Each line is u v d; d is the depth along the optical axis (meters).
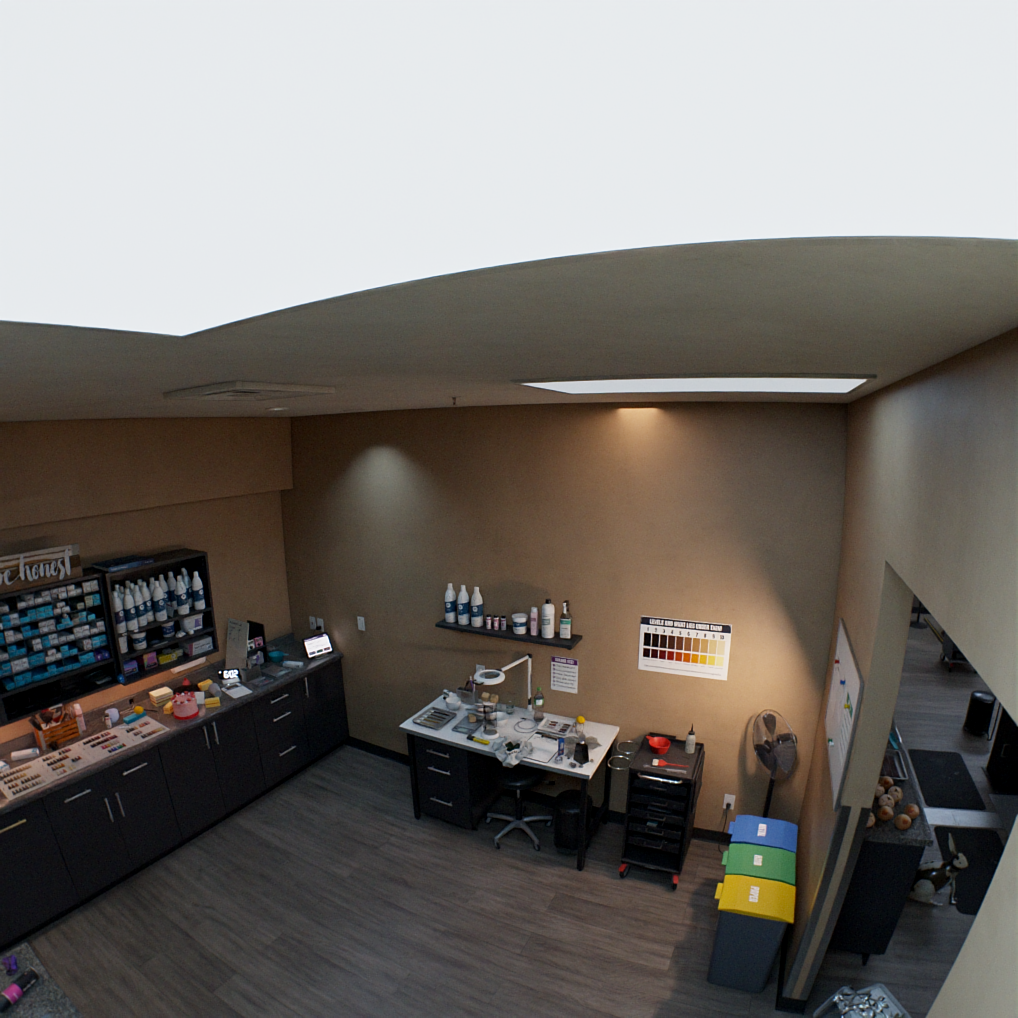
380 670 4.405
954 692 5.019
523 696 3.851
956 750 3.974
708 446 3.114
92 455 2.971
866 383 1.584
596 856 3.310
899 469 1.548
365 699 4.530
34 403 1.717
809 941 1.929
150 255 0.441
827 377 1.515
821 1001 2.000
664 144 0.300
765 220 0.409
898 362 1.187
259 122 0.257
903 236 0.397
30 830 2.191
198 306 0.650
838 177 0.315
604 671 3.563
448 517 3.929
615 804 3.644
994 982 0.468
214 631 3.736
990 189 0.284
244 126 0.258
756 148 0.293
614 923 2.719
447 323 0.935
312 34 0.190
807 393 2.257
